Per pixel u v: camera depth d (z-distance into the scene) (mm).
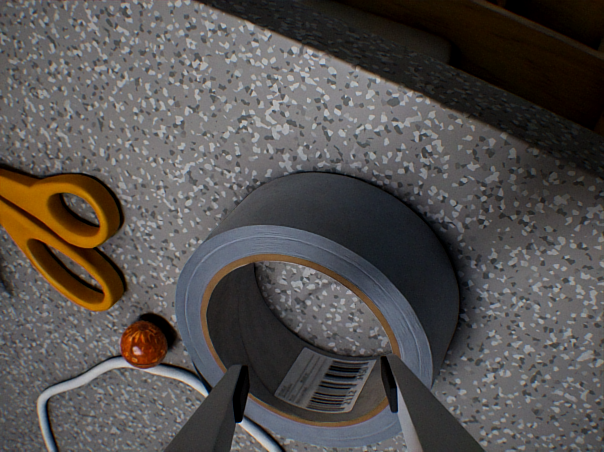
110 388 442
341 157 303
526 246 291
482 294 309
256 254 284
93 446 484
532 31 621
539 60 631
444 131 280
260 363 338
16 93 353
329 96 291
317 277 338
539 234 286
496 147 275
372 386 324
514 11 951
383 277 267
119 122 337
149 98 324
